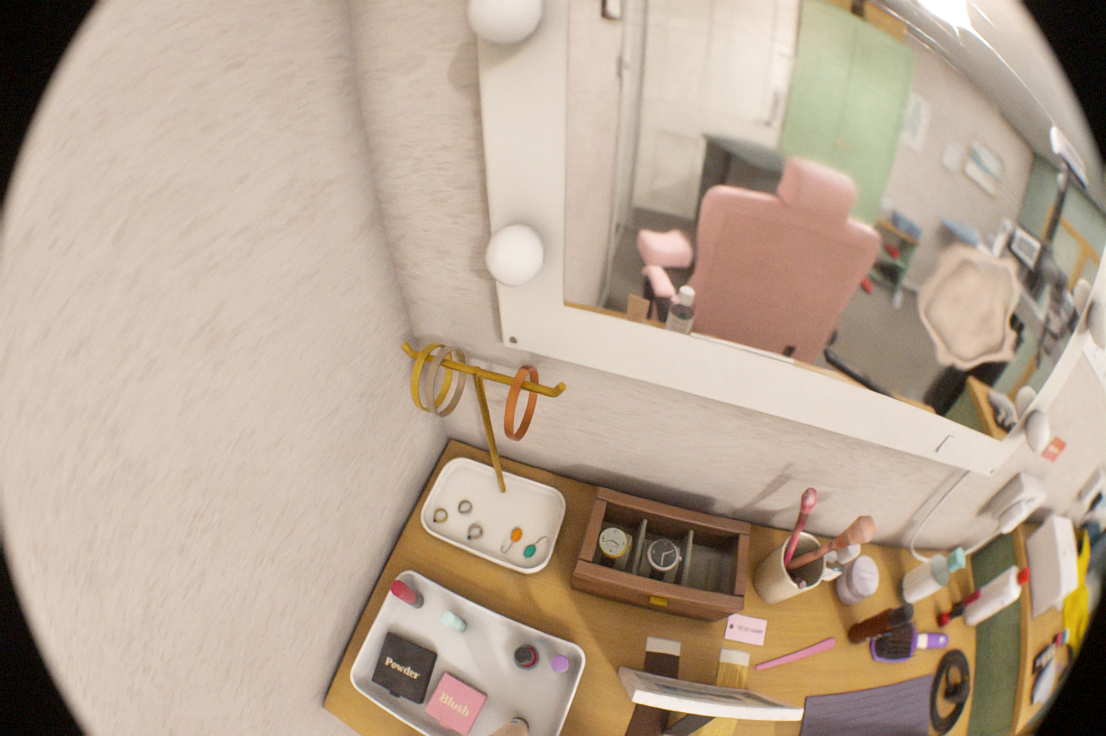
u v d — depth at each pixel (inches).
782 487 15.71
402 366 16.38
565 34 6.03
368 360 13.87
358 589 14.96
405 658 13.02
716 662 13.54
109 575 2.76
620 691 13.03
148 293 4.39
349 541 14.11
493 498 19.44
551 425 18.05
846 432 10.68
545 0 5.51
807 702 10.99
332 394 12.11
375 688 12.10
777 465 14.78
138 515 4.25
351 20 7.05
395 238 13.08
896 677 10.08
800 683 11.90
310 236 9.42
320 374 11.31
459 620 13.75
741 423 13.84
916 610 12.44
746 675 12.80
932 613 11.80
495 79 7.16
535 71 6.82
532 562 17.14
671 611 14.91
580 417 16.88
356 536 14.61
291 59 5.96
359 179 10.69
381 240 12.87
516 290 11.57
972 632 9.12
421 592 15.78
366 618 14.65
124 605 2.99
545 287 11.14
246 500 8.39
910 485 12.42
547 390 12.59
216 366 6.96
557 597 16.18
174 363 5.53
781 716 7.95
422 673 12.65
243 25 3.84
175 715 3.14
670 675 13.34
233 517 7.82
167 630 4.35
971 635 9.02
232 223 6.46
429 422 19.95
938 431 8.73
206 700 4.88
